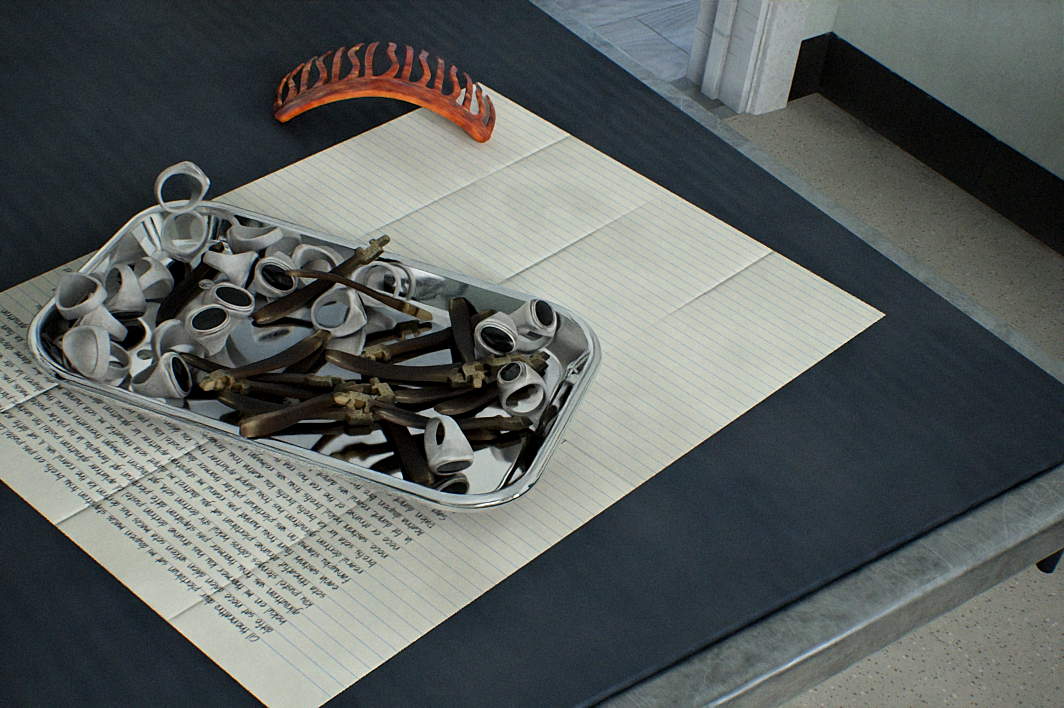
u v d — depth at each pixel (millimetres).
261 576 788
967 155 2668
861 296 1003
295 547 804
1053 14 2478
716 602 808
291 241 961
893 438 911
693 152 1099
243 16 1164
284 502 825
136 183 1006
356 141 1065
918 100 2711
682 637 789
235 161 1035
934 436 916
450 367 900
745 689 782
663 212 1044
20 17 1131
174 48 1123
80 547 789
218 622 765
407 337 927
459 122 1063
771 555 835
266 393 869
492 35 1182
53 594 767
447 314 944
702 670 783
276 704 734
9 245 950
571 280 983
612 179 1065
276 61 1125
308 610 776
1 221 965
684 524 845
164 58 1113
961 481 891
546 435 857
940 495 881
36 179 998
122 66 1100
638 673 770
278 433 859
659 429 895
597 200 1046
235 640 758
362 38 1160
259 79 1107
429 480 832
